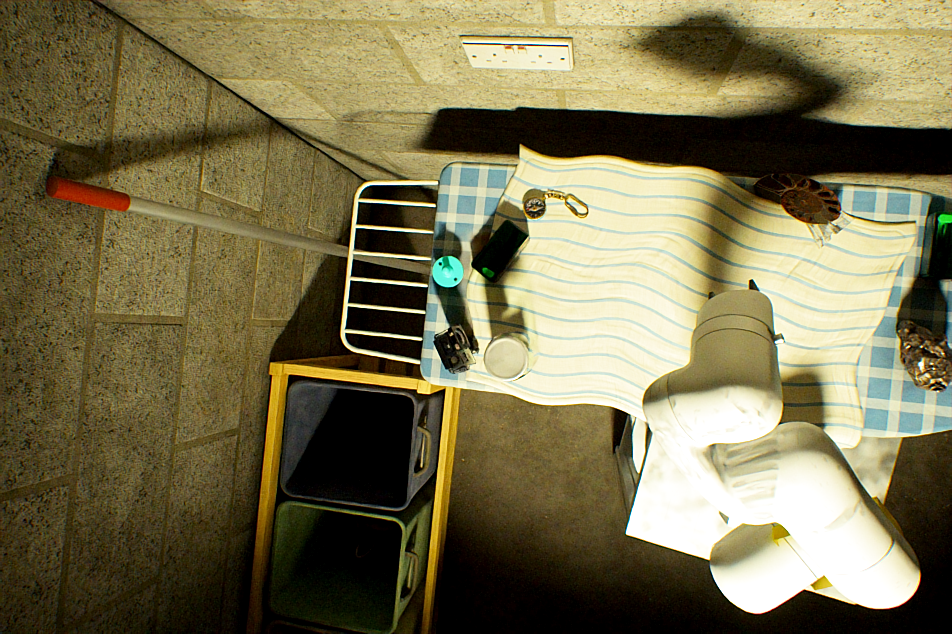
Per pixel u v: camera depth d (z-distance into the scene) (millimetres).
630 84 1003
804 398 1012
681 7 754
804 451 585
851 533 592
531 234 1090
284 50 1004
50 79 835
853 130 1104
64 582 947
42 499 892
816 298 1011
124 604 1079
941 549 1755
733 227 1034
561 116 1191
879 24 749
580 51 902
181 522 1214
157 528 1144
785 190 996
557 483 1936
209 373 1255
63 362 902
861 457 1119
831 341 1006
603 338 1067
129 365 1033
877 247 996
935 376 911
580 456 1926
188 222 1019
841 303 1005
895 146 1164
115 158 960
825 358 1007
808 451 584
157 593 1166
